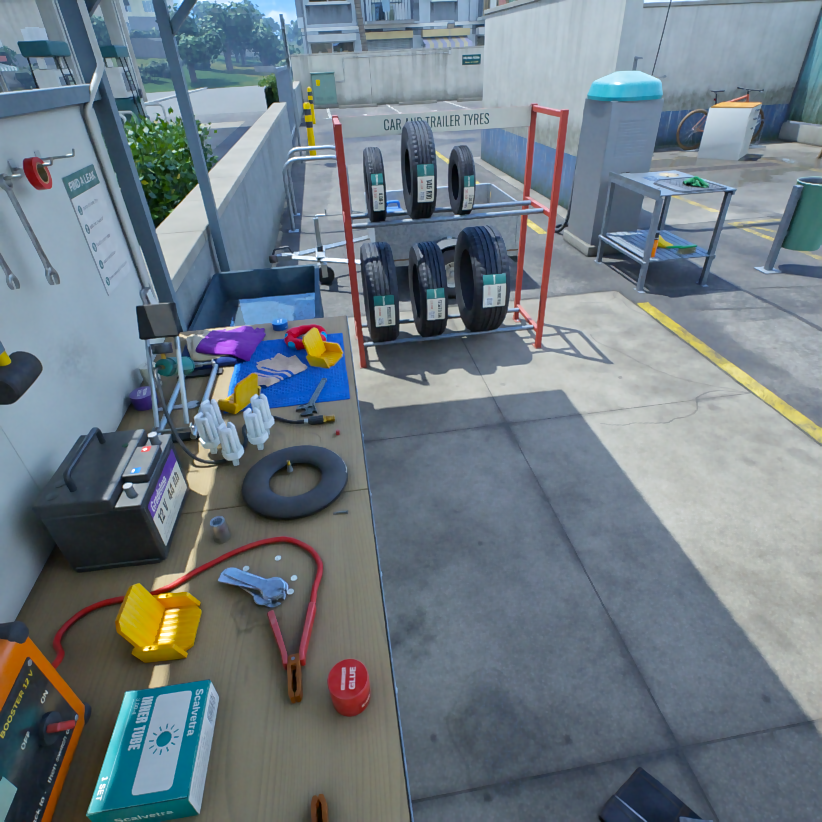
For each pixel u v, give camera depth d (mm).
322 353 1648
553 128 6575
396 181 8382
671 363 3273
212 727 736
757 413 2800
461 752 1502
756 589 1907
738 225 5645
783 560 2007
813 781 1409
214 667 816
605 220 4626
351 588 927
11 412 955
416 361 3429
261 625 874
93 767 706
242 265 3590
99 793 633
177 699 723
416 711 1601
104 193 1461
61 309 1166
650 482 2394
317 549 1004
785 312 3817
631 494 2335
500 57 8136
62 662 833
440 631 1820
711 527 2158
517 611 1872
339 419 1363
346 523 1057
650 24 8871
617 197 4749
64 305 1181
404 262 4258
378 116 3005
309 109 10233
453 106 19719
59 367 1130
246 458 1245
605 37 5168
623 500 2306
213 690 755
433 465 2555
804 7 9083
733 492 2320
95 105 1466
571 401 2968
